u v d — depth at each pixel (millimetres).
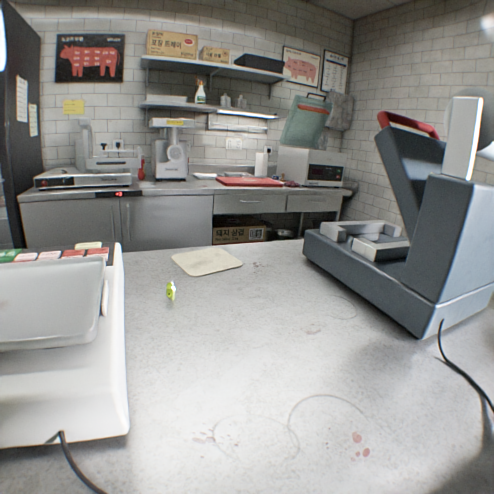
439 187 400
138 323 473
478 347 447
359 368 406
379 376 390
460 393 347
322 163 2169
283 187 2083
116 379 250
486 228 407
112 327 317
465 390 351
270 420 317
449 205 387
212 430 298
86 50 1695
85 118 1673
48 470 216
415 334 462
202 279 644
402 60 1975
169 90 2061
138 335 443
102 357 268
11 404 199
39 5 1429
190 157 2336
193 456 265
